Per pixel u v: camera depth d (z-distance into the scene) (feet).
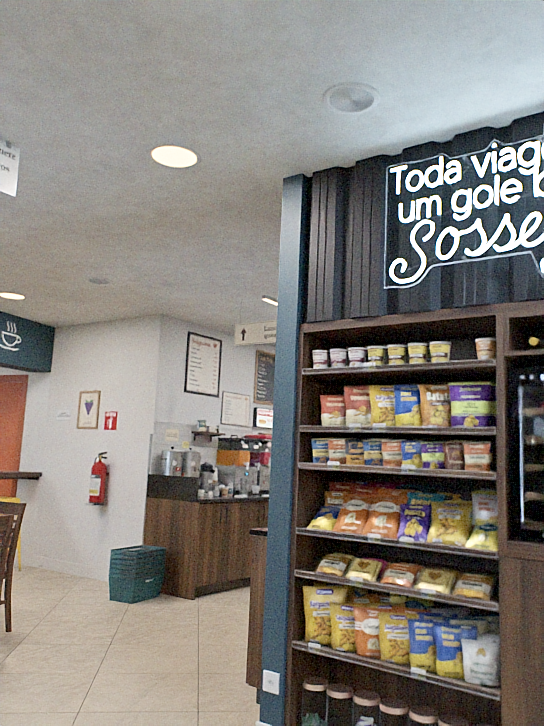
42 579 21.997
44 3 7.146
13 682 12.310
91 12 7.244
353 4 6.922
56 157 10.810
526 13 6.970
